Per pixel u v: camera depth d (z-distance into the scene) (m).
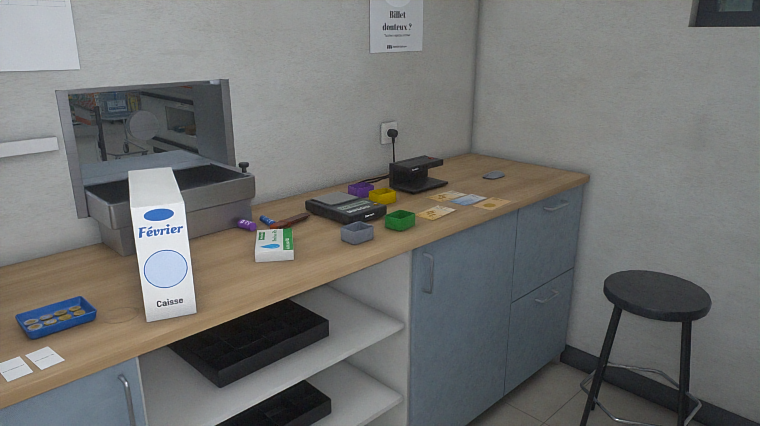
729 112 1.963
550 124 2.454
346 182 2.250
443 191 2.121
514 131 2.590
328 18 2.012
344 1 2.045
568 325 2.612
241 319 1.798
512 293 2.159
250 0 1.788
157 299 1.177
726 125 1.978
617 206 2.321
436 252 1.760
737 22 1.945
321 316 1.716
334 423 1.740
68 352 1.078
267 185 1.989
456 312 1.916
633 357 2.417
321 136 2.109
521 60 2.486
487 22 2.567
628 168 2.254
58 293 1.316
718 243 2.080
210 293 1.313
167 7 1.614
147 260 1.146
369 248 1.577
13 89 1.401
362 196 2.030
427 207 1.934
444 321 1.877
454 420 2.067
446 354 1.930
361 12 2.111
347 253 1.543
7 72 1.385
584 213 2.432
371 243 1.614
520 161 2.602
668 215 2.184
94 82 1.525
